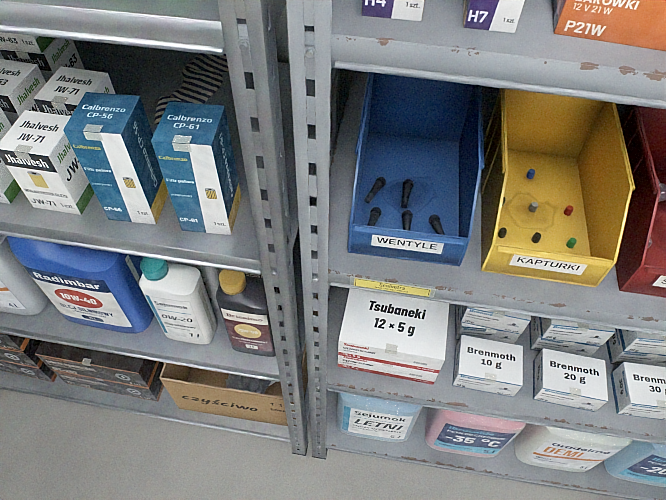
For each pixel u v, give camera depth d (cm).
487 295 68.4
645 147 66.6
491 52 41.3
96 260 88.7
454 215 75.3
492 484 139.5
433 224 73.0
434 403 100.1
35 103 77.7
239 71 46.2
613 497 137.8
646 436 96.5
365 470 141.2
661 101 42.0
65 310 102.6
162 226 73.9
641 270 64.7
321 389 102.7
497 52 41.3
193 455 142.7
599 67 40.8
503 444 122.4
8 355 129.9
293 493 137.5
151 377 131.6
